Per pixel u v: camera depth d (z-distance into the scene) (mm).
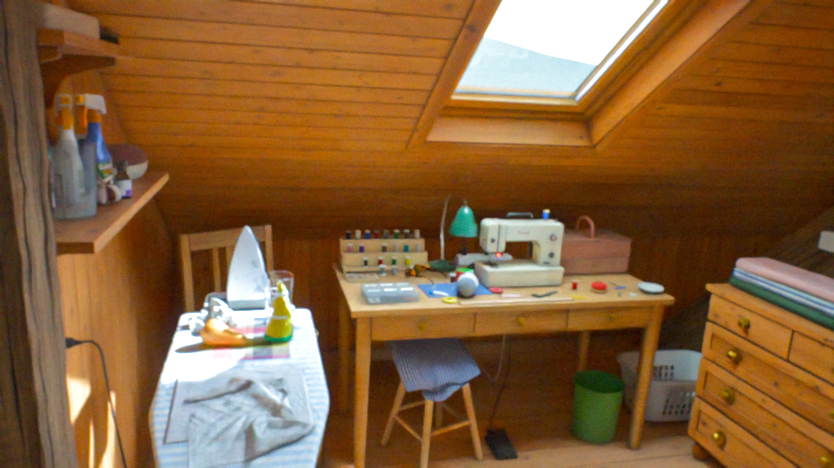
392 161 2638
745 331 2433
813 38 2021
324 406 1341
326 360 3597
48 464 890
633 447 2825
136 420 2364
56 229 1071
